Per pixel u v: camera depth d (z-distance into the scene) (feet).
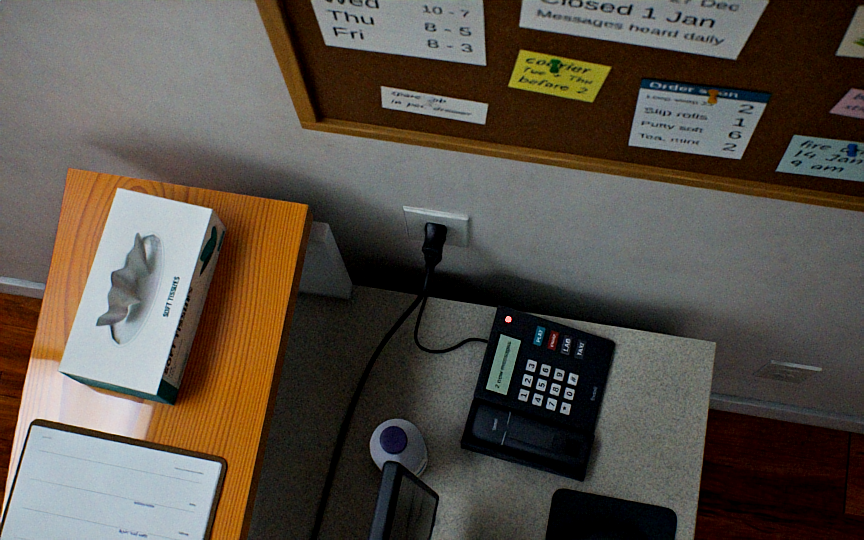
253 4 3.195
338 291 5.307
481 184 4.304
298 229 4.395
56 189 5.388
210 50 3.547
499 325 5.230
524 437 5.102
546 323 5.275
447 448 5.261
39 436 4.218
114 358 4.042
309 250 4.683
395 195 4.606
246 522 4.195
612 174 3.827
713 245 4.526
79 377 4.070
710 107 3.258
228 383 4.255
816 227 4.132
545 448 5.103
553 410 5.198
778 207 4.006
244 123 4.112
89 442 4.205
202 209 4.169
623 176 3.975
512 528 5.161
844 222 4.036
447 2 2.932
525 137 3.717
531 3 2.861
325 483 5.241
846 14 2.665
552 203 4.373
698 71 3.066
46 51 3.782
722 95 3.171
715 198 4.026
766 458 7.588
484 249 5.127
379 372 5.361
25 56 3.856
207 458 4.179
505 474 5.222
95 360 4.043
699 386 5.291
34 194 5.542
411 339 5.394
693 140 3.501
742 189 3.756
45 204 5.688
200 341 4.299
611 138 3.604
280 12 3.101
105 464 4.184
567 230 4.660
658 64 3.067
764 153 3.512
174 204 4.178
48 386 4.277
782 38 2.822
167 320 4.070
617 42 2.988
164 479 4.163
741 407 7.435
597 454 5.230
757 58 2.941
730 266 4.749
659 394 5.288
